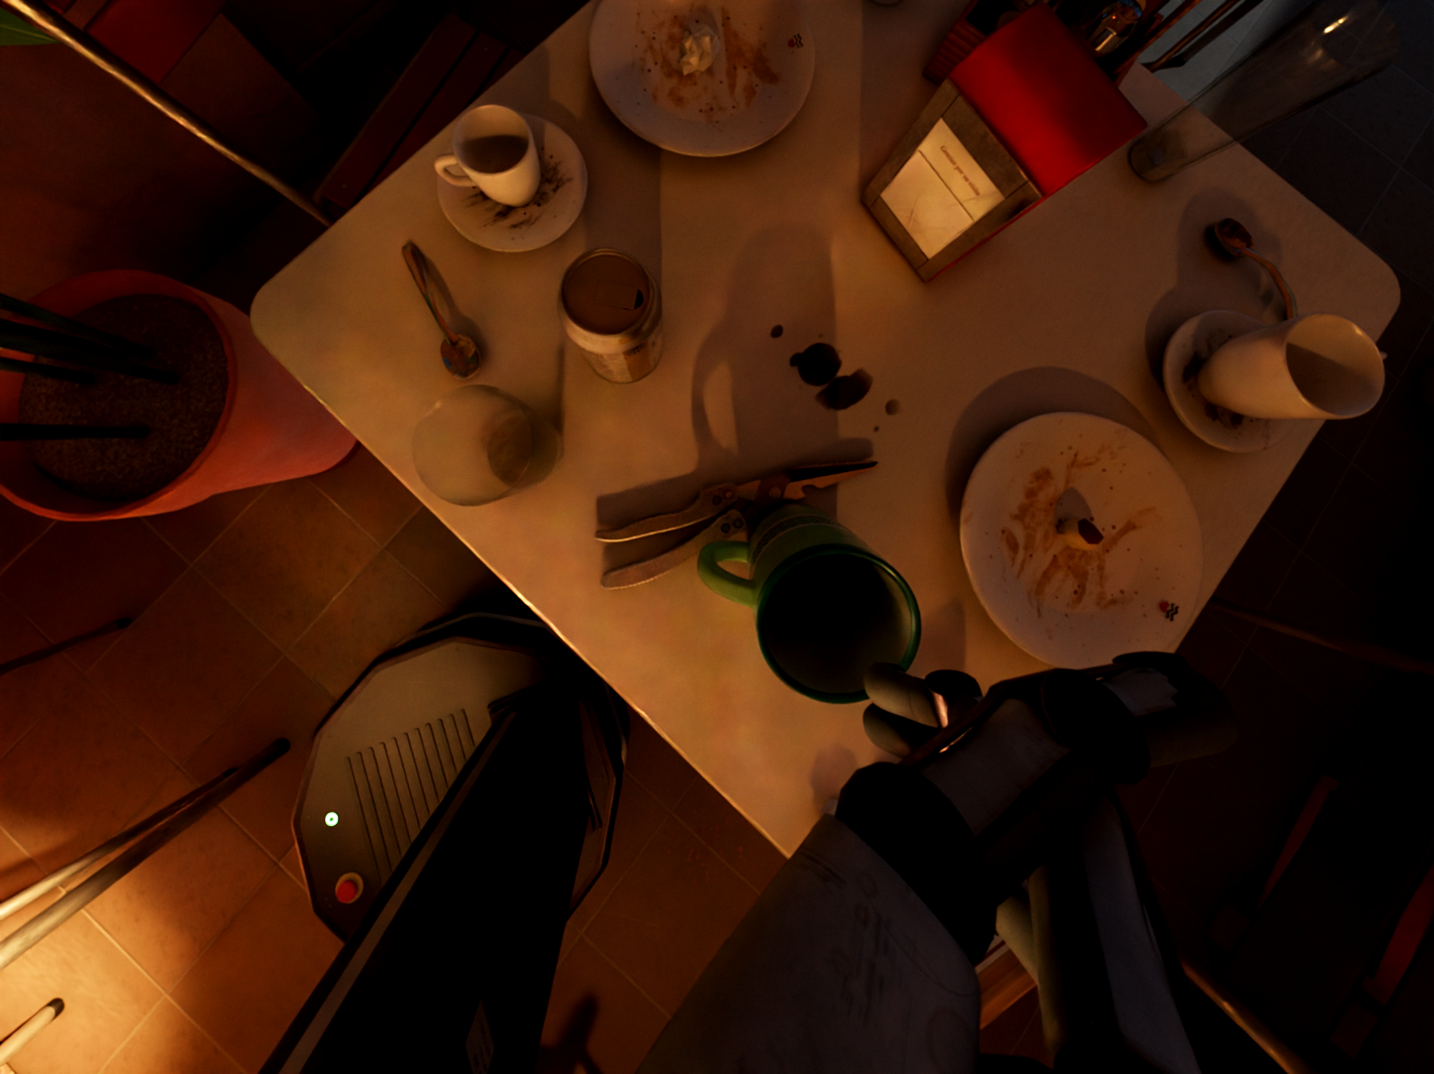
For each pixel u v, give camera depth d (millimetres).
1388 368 1211
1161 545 330
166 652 966
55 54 705
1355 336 306
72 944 888
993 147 256
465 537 321
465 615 847
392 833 720
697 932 948
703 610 323
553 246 353
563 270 351
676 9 376
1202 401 356
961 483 345
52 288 665
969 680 117
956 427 351
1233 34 1331
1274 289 382
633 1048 915
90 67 740
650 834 968
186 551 994
